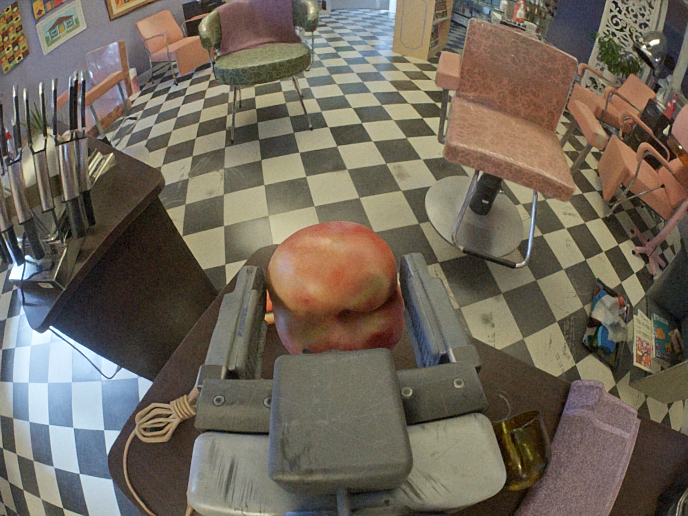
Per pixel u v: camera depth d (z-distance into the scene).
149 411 0.322
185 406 0.312
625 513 0.176
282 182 1.636
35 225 0.336
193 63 2.519
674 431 0.231
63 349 1.034
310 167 1.706
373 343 0.160
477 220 1.438
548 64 0.920
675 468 0.176
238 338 0.122
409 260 0.161
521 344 1.124
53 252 0.416
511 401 0.337
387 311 0.167
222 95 2.316
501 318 1.195
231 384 0.093
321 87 2.320
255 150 1.810
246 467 0.069
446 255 1.376
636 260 1.369
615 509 0.191
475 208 1.439
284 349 0.385
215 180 1.660
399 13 2.500
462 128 1.049
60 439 0.766
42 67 1.441
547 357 1.081
